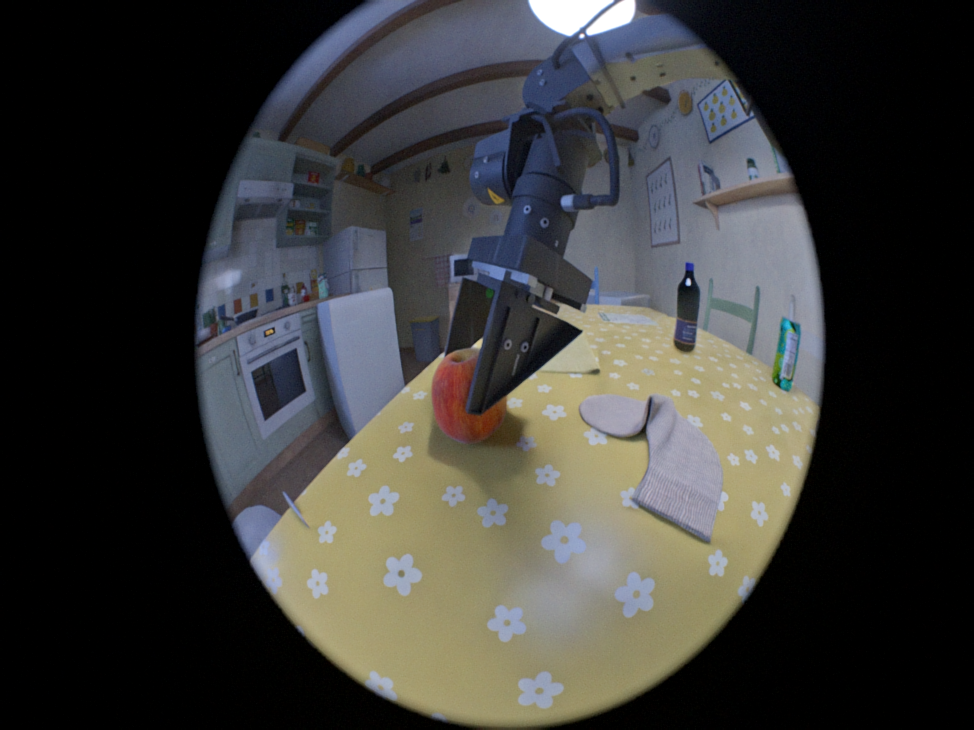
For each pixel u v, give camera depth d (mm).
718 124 393
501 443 178
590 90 100
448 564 81
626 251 2275
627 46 50
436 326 2689
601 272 2393
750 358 256
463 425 150
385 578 63
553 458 157
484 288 198
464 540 96
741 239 574
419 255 2646
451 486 134
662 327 543
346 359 780
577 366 312
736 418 132
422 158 2269
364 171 1759
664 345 390
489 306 207
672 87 631
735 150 361
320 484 103
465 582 72
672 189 1217
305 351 1036
